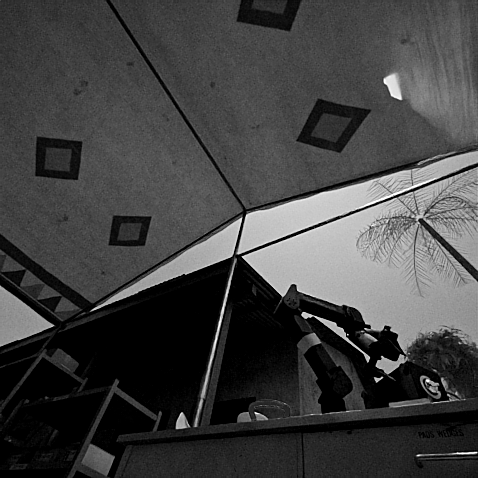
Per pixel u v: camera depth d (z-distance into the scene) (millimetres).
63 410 1784
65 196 3112
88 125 2833
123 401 1573
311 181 2927
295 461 637
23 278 3579
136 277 3736
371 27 1876
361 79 2086
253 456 692
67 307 3870
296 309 923
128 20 2563
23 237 3280
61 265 3511
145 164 3076
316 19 1947
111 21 2583
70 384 2445
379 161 2513
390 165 2512
